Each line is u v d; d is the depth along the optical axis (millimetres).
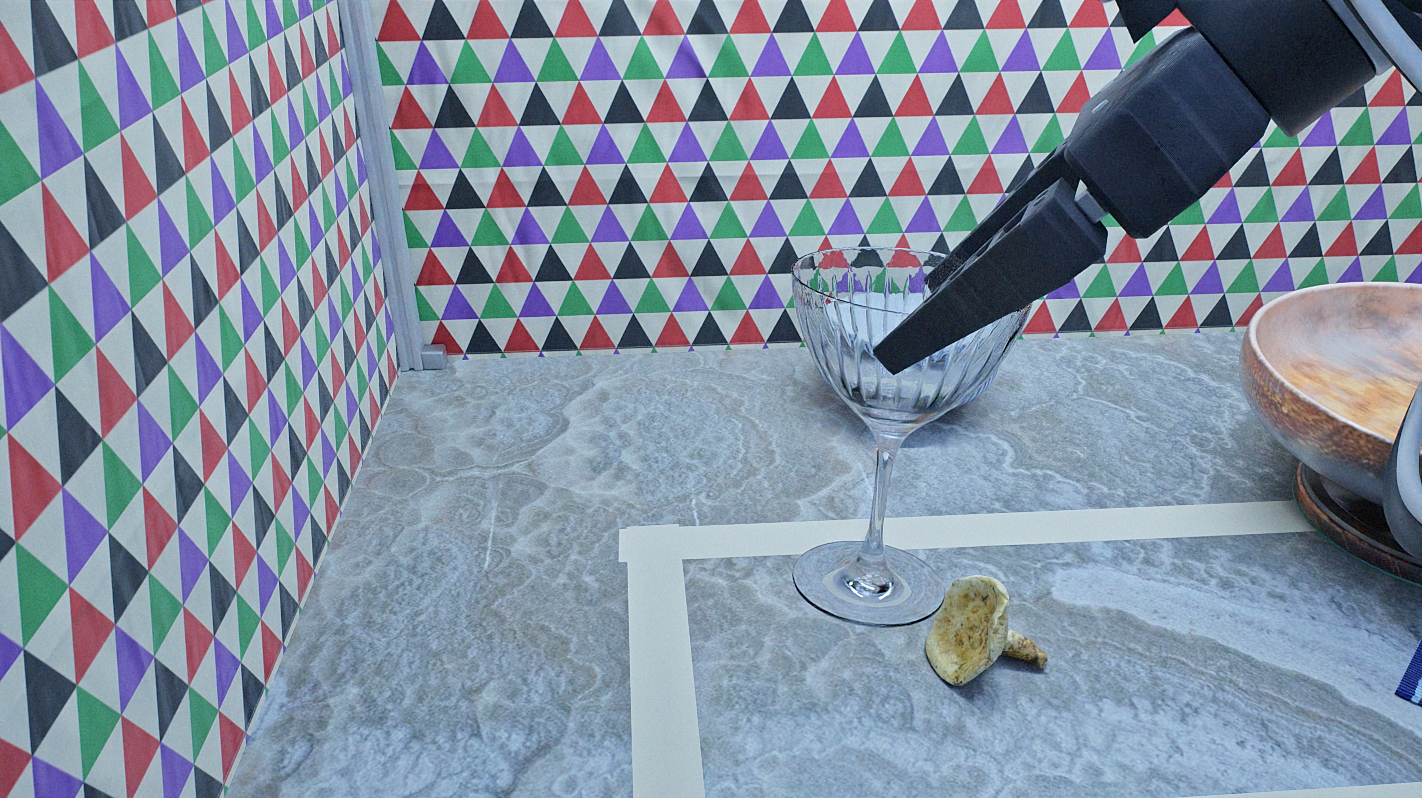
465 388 911
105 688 422
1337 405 713
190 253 517
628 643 629
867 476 785
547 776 542
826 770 544
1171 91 304
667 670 608
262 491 599
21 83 380
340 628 642
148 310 471
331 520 724
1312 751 551
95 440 422
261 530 595
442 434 843
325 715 580
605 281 930
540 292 931
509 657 619
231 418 559
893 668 608
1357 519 701
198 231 527
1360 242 959
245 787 536
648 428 849
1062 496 760
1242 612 648
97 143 432
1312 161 917
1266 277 971
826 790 533
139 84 470
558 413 871
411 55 824
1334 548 703
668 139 870
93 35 432
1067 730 566
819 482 778
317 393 704
